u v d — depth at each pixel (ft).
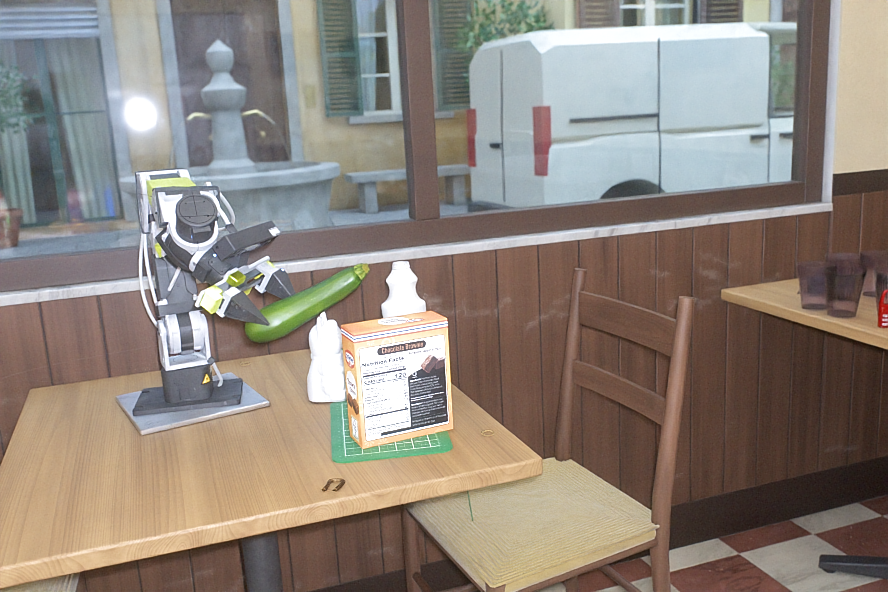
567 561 4.871
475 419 4.523
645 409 5.366
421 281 6.441
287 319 4.021
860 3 7.303
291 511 3.624
